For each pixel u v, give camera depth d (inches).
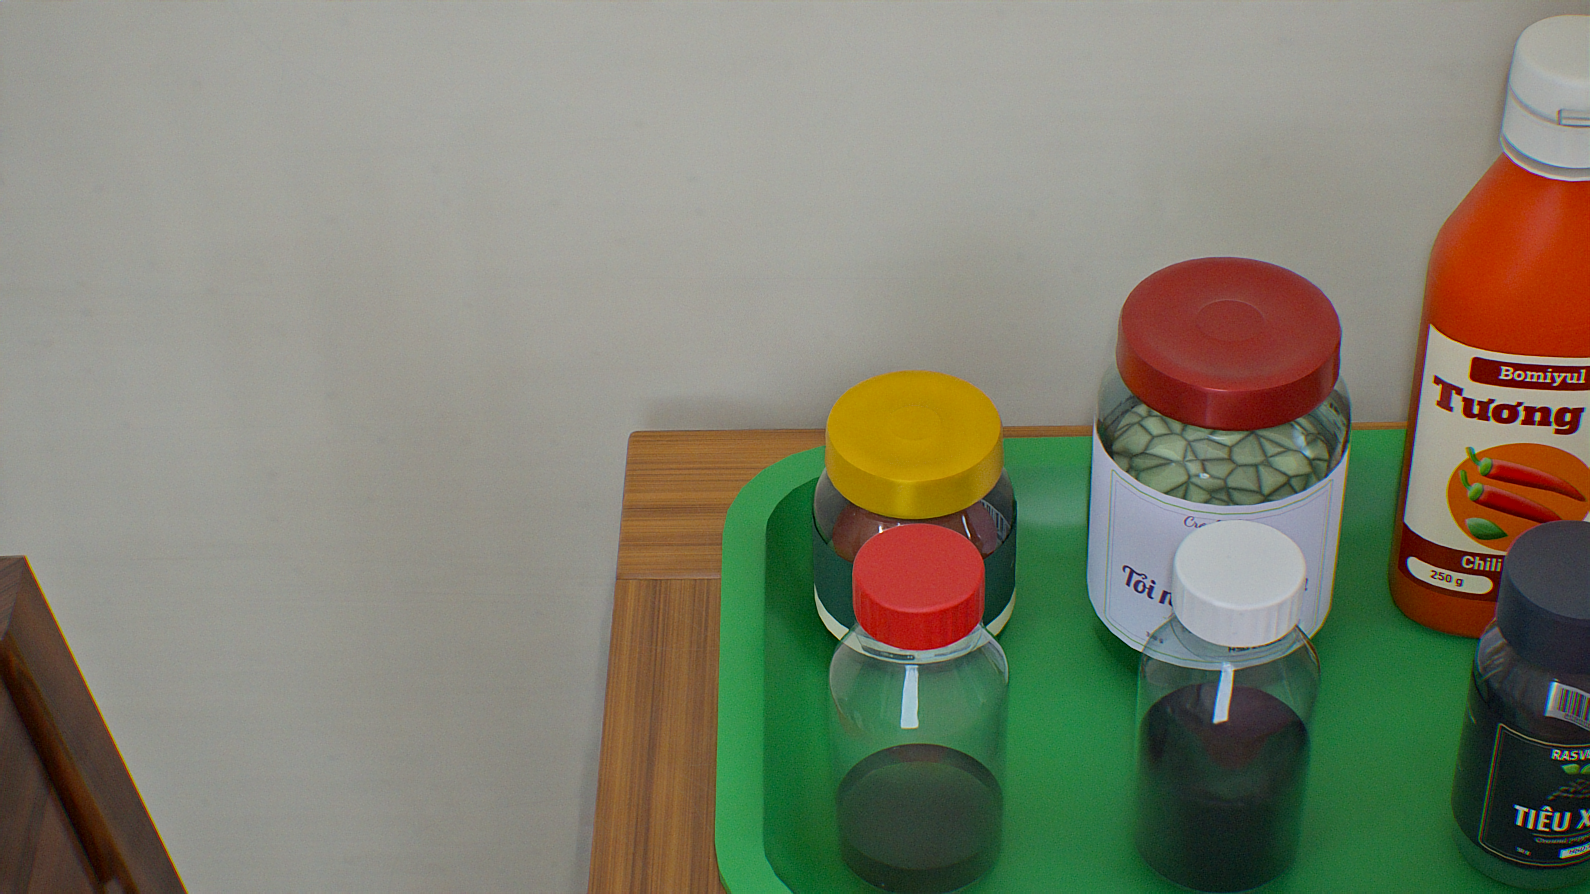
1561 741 29.95
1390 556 34.84
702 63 35.29
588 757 42.92
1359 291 37.32
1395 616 34.75
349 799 43.57
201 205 36.72
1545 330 31.35
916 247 36.99
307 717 42.48
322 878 44.70
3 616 28.09
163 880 31.18
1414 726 33.41
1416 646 34.37
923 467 32.56
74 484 39.70
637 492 36.94
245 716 42.49
